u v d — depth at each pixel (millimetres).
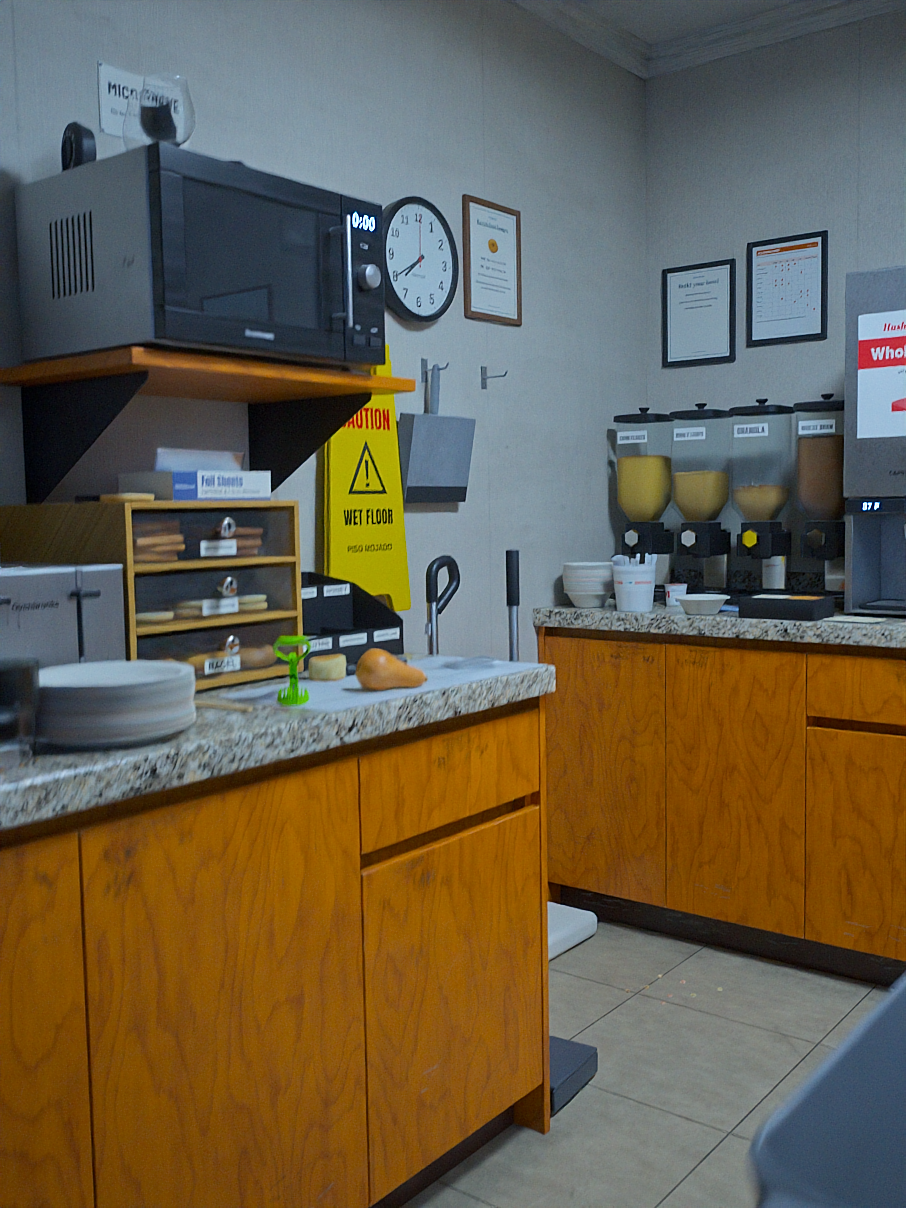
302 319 2004
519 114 3203
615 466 3678
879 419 2851
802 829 2908
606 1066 2498
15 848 1330
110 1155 1447
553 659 3335
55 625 1679
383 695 1849
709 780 3057
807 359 3479
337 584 2395
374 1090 1838
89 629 1724
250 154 2449
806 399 3490
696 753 3075
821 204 3418
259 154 2469
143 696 1484
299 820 1686
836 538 3164
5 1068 1330
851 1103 396
